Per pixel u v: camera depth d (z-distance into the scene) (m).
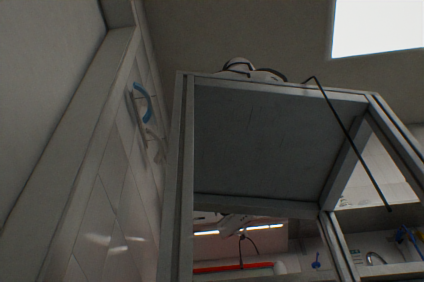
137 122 1.744
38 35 1.165
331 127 0.896
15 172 0.956
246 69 1.286
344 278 0.853
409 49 2.504
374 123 0.787
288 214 1.025
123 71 1.539
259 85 0.808
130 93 1.669
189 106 0.694
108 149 1.274
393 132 0.718
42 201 0.913
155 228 1.862
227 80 0.806
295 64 2.589
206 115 0.866
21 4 1.083
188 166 0.554
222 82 0.795
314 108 0.817
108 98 1.316
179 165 0.564
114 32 1.861
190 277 0.405
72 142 1.107
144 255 1.589
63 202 0.900
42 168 1.022
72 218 0.902
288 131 0.900
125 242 1.344
